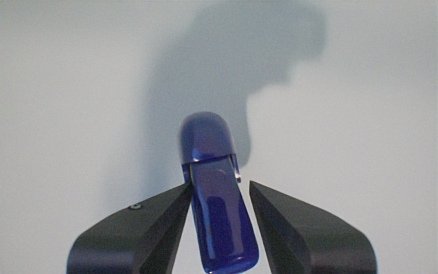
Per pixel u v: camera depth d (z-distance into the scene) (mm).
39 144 263
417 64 236
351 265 65
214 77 253
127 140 254
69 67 271
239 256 114
